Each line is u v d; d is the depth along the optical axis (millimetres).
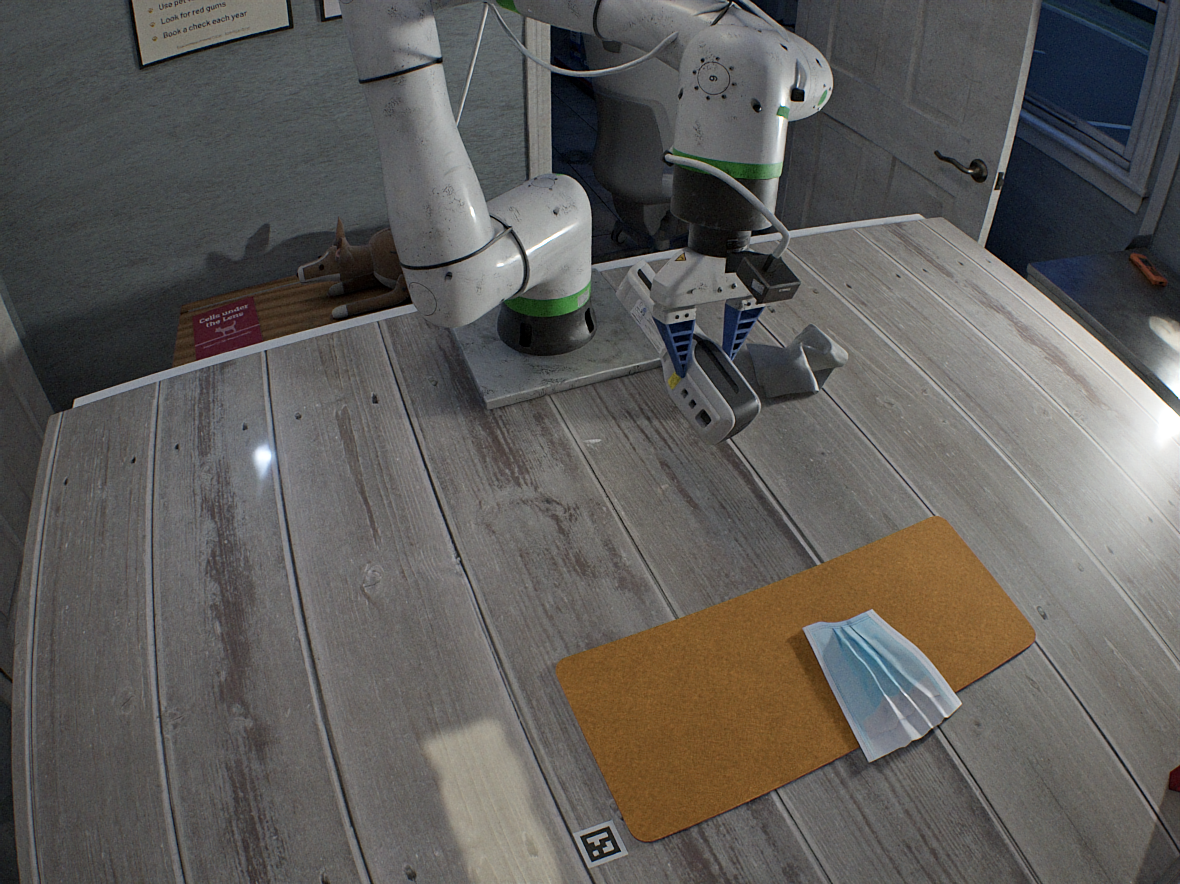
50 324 1914
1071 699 727
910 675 758
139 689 725
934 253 1469
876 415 1088
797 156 2495
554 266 1031
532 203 989
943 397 1123
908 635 807
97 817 597
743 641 809
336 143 1964
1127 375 1190
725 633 817
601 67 2233
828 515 946
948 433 1062
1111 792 629
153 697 720
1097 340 1269
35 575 825
